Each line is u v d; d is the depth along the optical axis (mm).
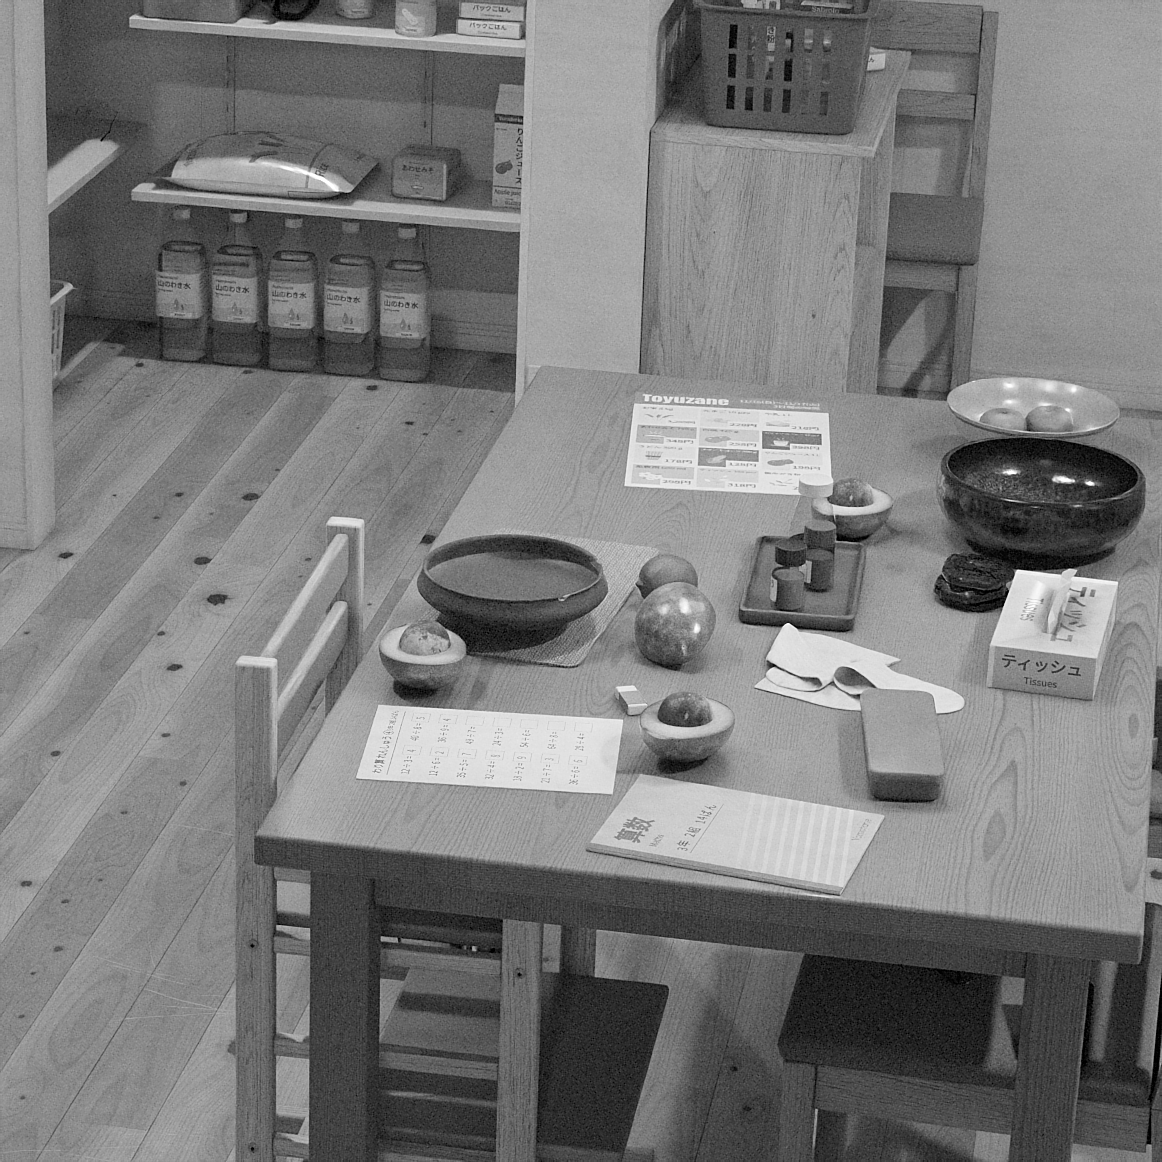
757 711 3593
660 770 3448
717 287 5549
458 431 6512
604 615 3818
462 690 3618
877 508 4050
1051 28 6546
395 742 3486
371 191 6729
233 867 4769
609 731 3530
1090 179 6636
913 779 3385
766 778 3439
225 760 5096
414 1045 3767
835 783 3434
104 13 6871
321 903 3345
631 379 4609
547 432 4396
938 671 3710
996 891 3222
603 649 3735
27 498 5829
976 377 6812
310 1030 3399
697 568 3970
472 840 3285
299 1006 4407
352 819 3318
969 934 3183
